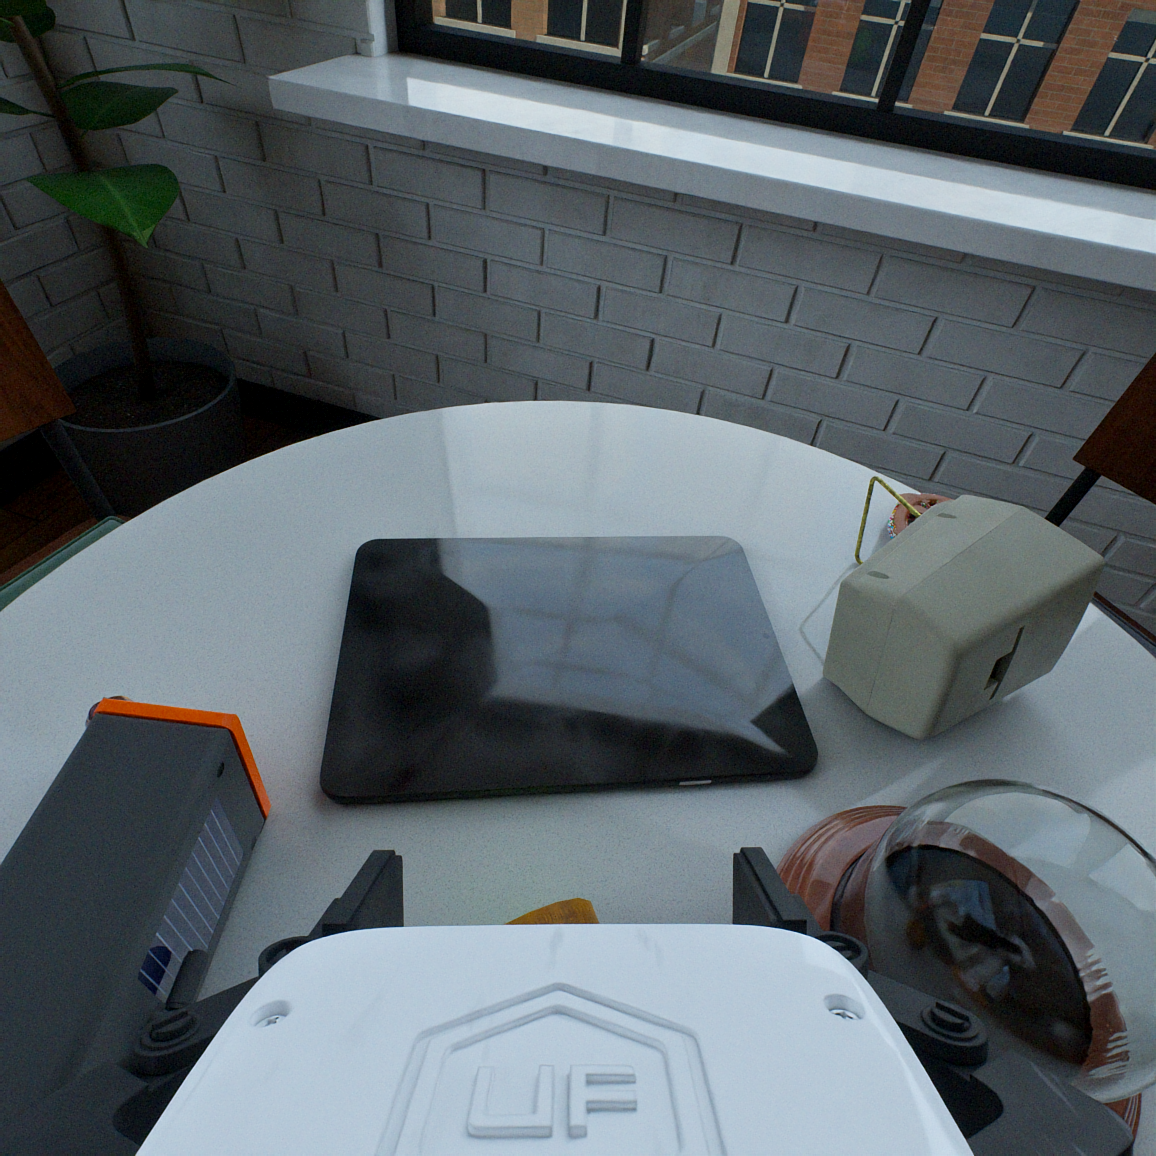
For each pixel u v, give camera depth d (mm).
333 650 387
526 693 370
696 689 381
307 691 367
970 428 1220
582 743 352
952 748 379
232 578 416
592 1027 96
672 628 410
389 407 1617
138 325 1215
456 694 365
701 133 987
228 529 444
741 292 1193
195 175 1377
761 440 569
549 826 329
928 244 865
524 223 1241
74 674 361
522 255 1274
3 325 671
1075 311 1053
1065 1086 114
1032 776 372
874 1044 94
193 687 362
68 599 394
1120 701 413
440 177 1226
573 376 1405
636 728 361
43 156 1359
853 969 112
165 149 1361
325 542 444
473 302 1368
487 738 349
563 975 107
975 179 950
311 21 1126
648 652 396
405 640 386
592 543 454
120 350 1388
